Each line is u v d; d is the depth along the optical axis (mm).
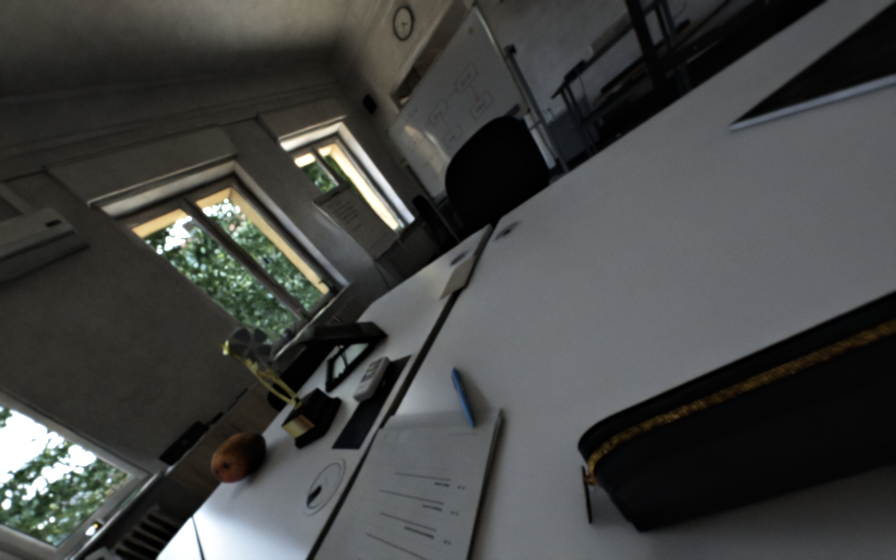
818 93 310
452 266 906
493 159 1307
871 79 273
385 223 3705
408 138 2563
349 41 4219
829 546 119
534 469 232
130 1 2127
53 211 2040
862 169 226
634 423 152
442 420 357
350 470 418
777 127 332
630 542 161
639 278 308
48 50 2007
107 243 2341
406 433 387
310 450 588
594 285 352
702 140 427
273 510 500
